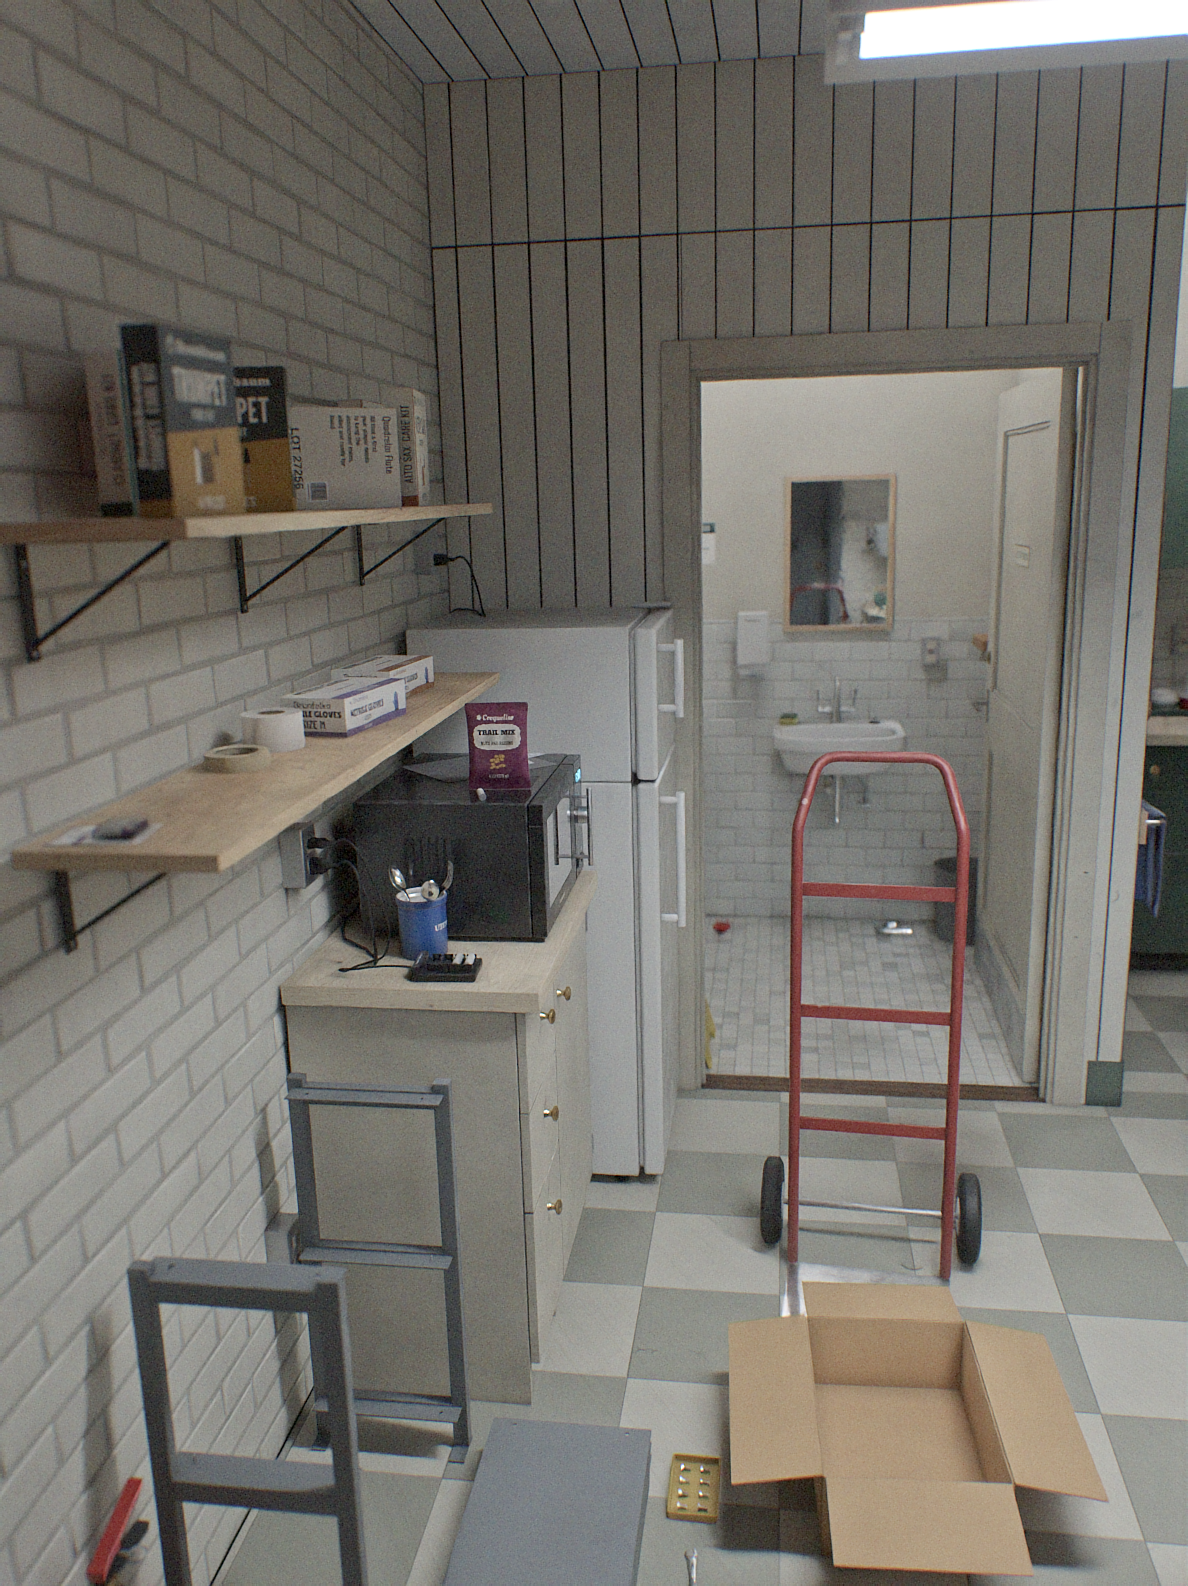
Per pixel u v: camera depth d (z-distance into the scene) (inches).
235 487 61.47
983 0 57.63
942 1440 93.32
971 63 66.33
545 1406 98.38
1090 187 122.26
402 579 123.33
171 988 76.97
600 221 129.42
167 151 75.60
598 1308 110.02
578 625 118.53
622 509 135.78
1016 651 156.95
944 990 177.02
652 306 130.57
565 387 133.73
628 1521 83.28
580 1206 117.43
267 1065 91.71
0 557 59.79
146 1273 67.26
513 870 98.39
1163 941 178.13
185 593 78.44
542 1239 98.37
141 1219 73.41
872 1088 148.63
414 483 91.10
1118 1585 81.06
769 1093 148.27
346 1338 66.99
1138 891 144.33
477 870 98.83
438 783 104.64
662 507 135.09
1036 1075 148.04
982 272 125.35
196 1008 80.38
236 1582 83.10
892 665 197.19
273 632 92.11
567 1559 80.44
